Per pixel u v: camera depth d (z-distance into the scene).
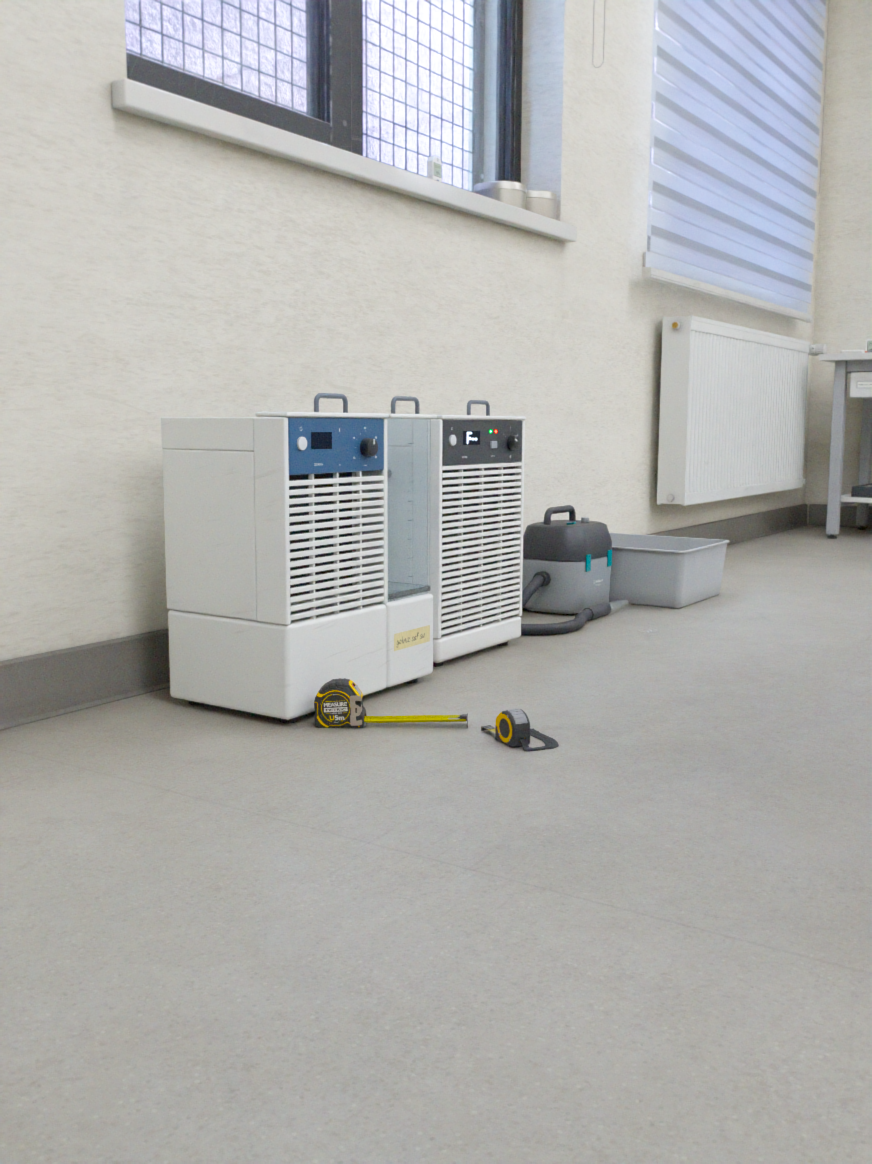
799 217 4.864
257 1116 0.754
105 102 1.790
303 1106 0.765
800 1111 0.763
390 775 1.487
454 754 1.583
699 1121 0.751
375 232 2.397
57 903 1.086
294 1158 0.711
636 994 0.918
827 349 5.155
